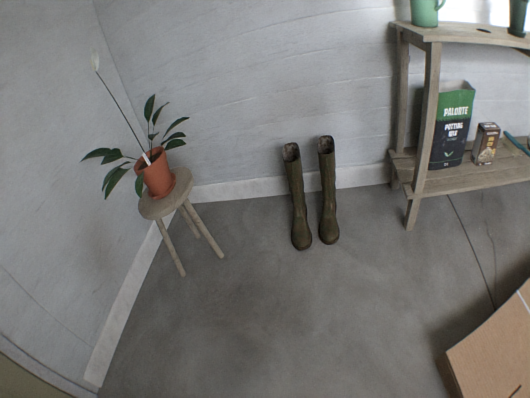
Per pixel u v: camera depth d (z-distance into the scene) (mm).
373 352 677
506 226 726
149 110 997
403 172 956
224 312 980
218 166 1422
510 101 747
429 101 627
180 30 977
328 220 1111
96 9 925
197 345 887
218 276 1134
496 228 752
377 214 1110
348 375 652
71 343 704
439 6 519
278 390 686
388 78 928
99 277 943
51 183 738
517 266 580
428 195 828
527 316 382
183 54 1048
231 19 922
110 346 900
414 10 596
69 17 769
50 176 735
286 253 1123
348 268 960
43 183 698
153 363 852
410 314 715
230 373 772
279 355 783
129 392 754
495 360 377
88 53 921
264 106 1145
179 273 1210
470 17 634
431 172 894
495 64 691
